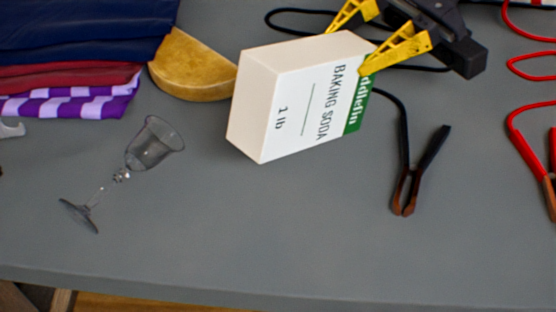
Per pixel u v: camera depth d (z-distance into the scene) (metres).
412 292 0.580
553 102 0.713
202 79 0.721
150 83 0.760
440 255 0.603
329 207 0.642
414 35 0.573
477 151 0.680
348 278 0.592
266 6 0.843
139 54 0.738
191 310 1.190
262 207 0.645
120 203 0.653
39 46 0.761
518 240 0.609
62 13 0.789
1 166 0.689
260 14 0.833
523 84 0.740
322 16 0.826
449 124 0.704
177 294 0.609
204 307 1.194
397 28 0.656
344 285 0.588
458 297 0.574
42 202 0.657
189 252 0.615
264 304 0.605
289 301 0.593
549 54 0.768
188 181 0.668
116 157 0.691
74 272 0.604
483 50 0.594
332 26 0.589
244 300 0.602
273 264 0.604
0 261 0.612
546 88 0.735
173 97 0.744
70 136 0.713
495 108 0.717
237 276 0.597
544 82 0.741
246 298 0.598
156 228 0.633
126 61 0.757
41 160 0.692
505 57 0.769
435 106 0.722
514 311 0.570
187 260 0.609
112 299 1.207
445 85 0.742
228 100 0.738
